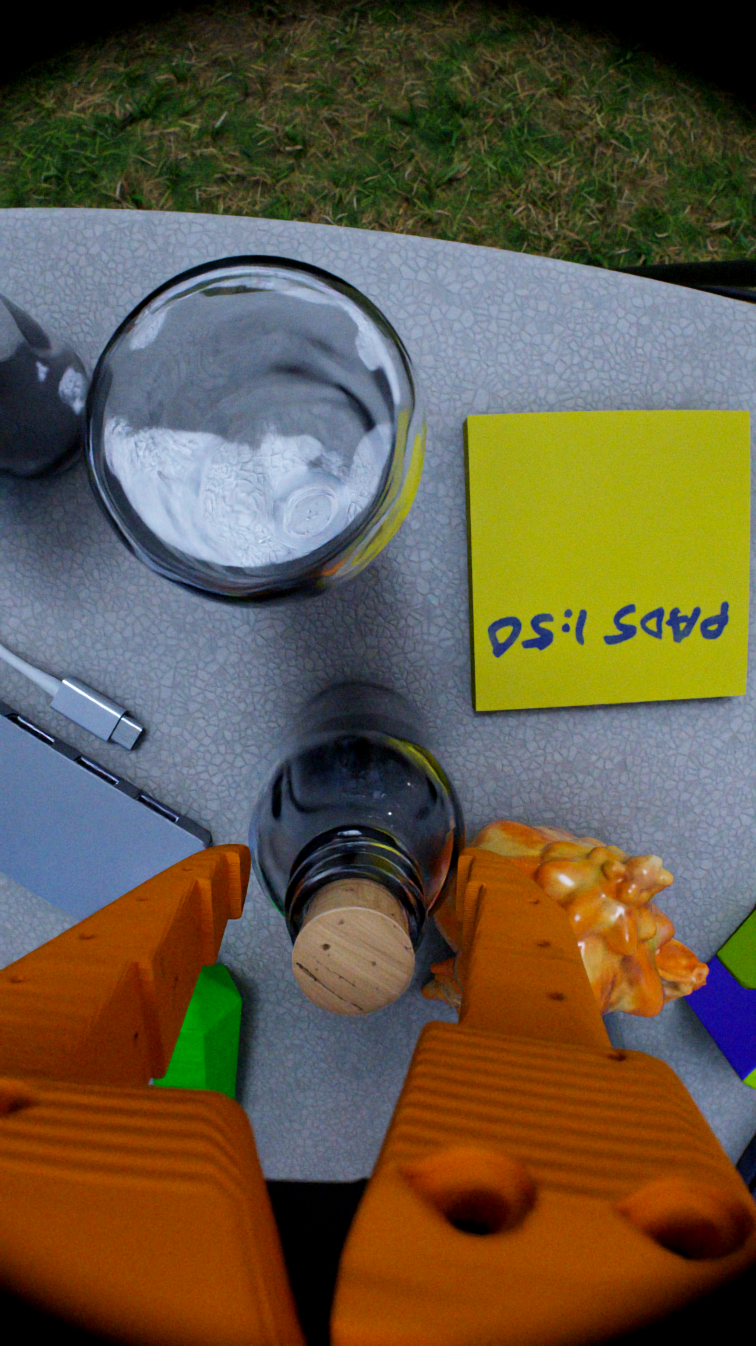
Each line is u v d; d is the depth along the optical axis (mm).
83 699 166
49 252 152
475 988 60
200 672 170
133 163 798
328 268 153
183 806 177
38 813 169
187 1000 78
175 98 781
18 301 154
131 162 798
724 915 182
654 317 154
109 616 168
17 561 165
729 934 183
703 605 159
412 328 155
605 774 174
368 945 73
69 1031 51
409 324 155
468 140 792
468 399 158
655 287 153
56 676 171
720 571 158
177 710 172
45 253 152
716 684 163
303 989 74
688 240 811
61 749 168
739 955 174
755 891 180
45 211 151
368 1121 194
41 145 791
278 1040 189
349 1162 198
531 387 157
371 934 73
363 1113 194
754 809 176
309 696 171
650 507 155
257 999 187
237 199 808
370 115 787
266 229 151
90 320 155
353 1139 196
